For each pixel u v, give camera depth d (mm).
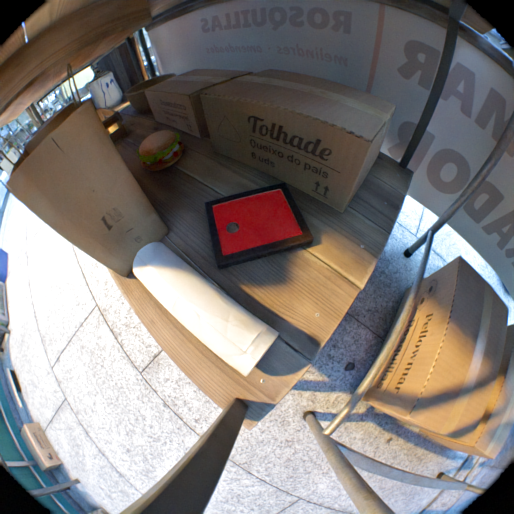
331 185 334
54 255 751
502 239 310
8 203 1317
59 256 744
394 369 361
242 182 420
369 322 549
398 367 351
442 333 270
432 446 285
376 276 613
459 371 217
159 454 379
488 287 279
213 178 433
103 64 905
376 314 557
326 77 439
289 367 259
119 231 290
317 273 319
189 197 412
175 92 414
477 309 264
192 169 455
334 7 205
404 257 634
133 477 308
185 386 498
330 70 409
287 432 422
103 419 419
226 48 516
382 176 417
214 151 483
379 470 192
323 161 304
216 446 102
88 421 402
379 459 324
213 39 491
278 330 284
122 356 537
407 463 281
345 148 256
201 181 433
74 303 626
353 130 228
